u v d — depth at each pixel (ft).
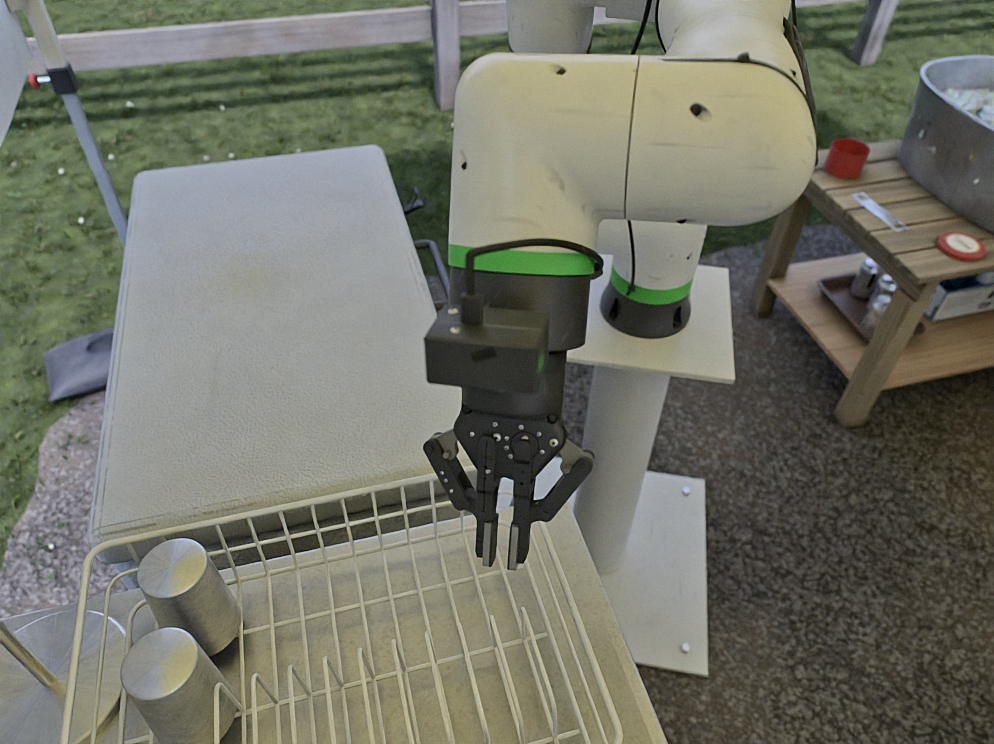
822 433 6.962
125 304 3.934
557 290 1.596
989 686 5.301
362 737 2.261
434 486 3.251
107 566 5.861
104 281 8.409
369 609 2.556
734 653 5.442
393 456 3.239
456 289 1.661
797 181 1.455
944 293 7.124
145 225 4.449
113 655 2.388
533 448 1.771
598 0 2.641
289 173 4.899
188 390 3.498
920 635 5.564
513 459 1.790
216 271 4.144
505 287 1.580
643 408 4.470
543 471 6.543
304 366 3.624
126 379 3.542
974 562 6.012
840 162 6.608
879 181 6.677
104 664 2.367
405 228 4.502
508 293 1.581
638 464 4.895
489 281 1.589
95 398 7.126
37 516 6.177
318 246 4.327
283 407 3.431
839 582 5.865
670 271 3.747
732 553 6.035
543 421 1.755
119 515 3.002
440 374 1.413
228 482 3.126
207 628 2.267
